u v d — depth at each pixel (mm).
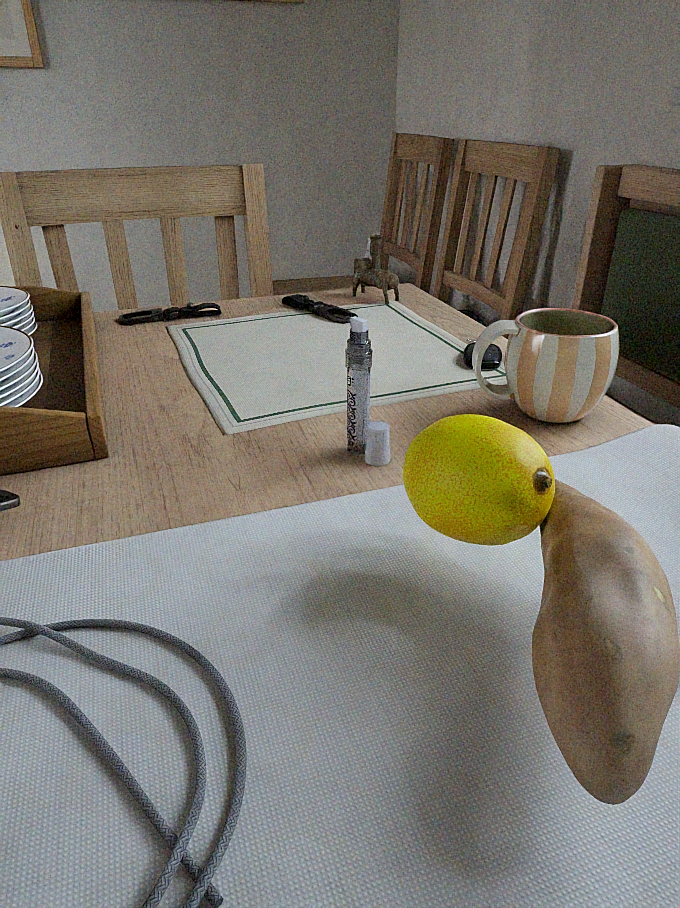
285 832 248
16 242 945
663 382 1197
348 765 273
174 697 299
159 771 271
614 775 218
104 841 245
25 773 270
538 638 264
